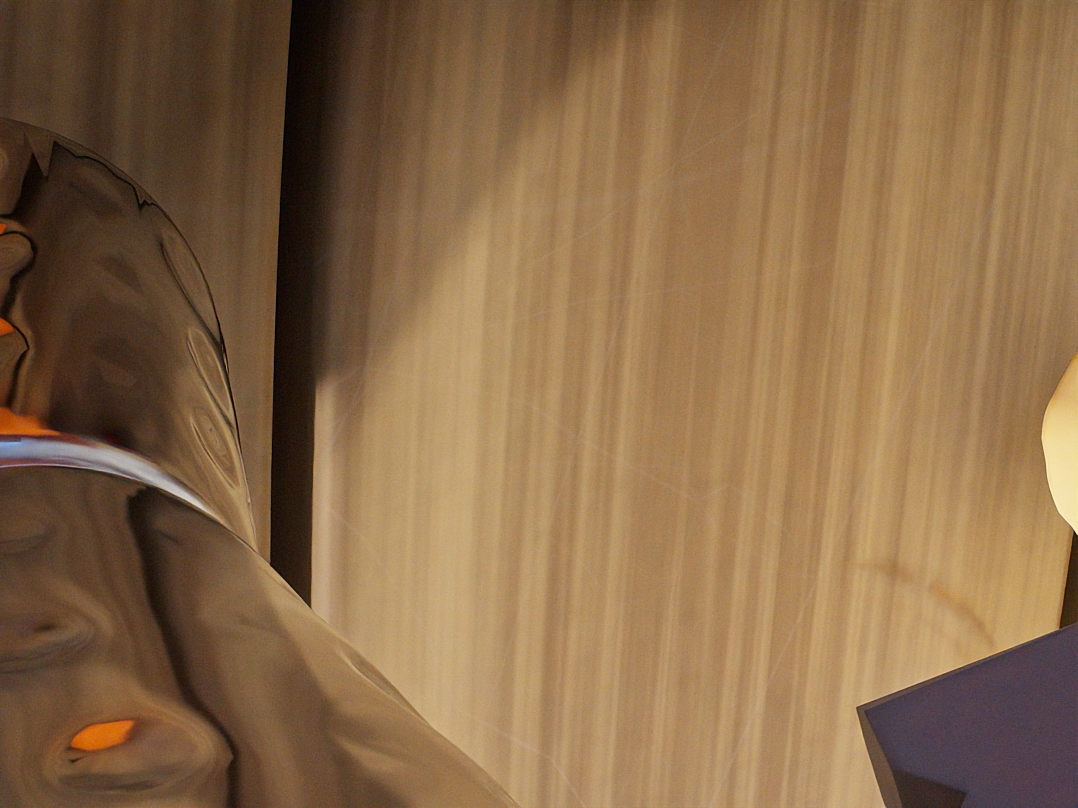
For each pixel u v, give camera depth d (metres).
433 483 0.174
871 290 0.200
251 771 0.054
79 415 0.083
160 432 0.087
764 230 0.188
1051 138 0.209
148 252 0.101
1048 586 0.236
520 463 0.179
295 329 0.165
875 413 0.206
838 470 0.206
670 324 0.185
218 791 0.053
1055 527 0.233
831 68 0.185
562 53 0.165
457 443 0.174
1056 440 0.206
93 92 0.138
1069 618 0.246
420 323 0.167
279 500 0.173
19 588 0.064
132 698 0.058
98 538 0.070
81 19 0.135
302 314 0.164
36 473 0.075
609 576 0.191
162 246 0.105
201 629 0.064
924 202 0.200
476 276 0.169
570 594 0.189
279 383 0.170
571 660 0.192
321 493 0.168
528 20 0.162
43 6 0.133
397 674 0.179
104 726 0.056
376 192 0.159
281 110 0.150
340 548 0.170
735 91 0.179
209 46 0.143
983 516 0.223
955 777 0.052
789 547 0.205
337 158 0.156
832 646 0.215
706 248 0.184
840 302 0.198
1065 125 0.209
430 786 0.058
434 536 0.176
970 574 0.225
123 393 0.087
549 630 0.188
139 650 0.061
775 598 0.207
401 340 0.166
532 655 0.188
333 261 0.160
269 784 0.054
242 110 0.147
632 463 0.188
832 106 0.187
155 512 0.075
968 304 0.210
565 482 0.183
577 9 0.165
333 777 0.056
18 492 0.073
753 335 0.192
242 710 0.058
